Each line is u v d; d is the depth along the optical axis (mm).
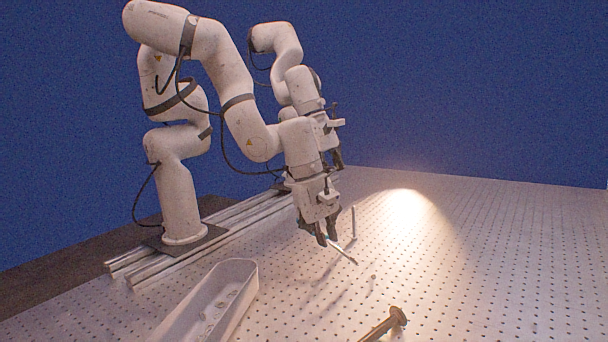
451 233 929
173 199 857
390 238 928
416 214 1075
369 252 861
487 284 693
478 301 643
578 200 1083
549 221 952
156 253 907
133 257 854
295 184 756
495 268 747
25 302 1960
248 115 669
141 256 871
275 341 582
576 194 1135
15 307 1915
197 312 642
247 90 692
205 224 1003
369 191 1330
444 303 646
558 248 806
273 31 1063
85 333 631
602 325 557
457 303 643
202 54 663
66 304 726
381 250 867
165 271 814
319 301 682
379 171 1604
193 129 878
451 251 835
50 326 656
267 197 1259
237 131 677
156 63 753
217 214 1099
